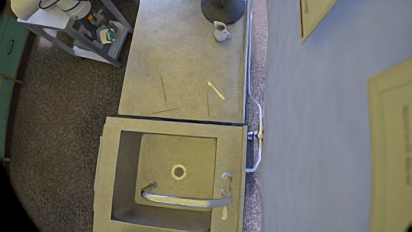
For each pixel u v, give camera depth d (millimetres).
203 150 1108
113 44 1795
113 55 1769
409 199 117
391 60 181
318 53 356
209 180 1071
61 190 1628
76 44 1690
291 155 447
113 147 883
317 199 305
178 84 1055
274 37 734
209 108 1024
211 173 1079
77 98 1829
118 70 1893
